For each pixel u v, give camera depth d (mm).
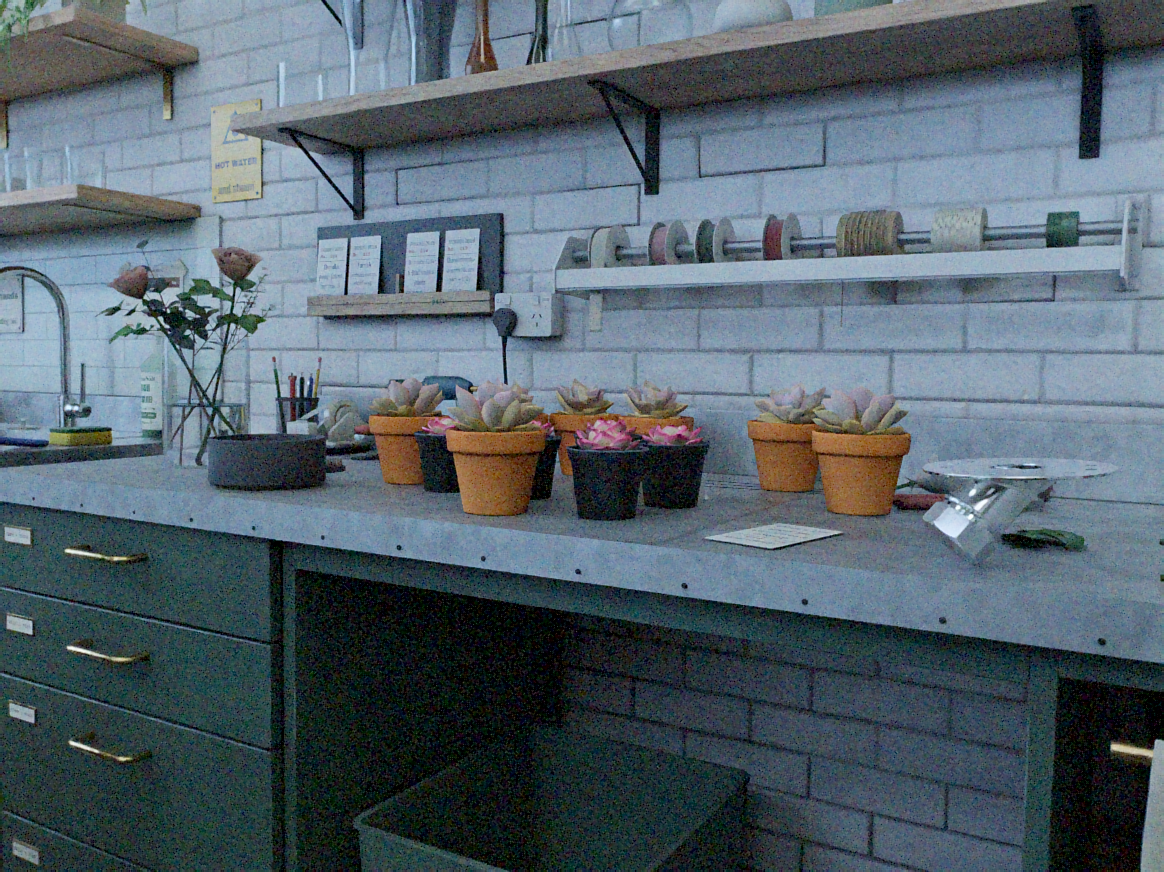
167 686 1276
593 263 1528
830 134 1449
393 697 1338
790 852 1538
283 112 1696
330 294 1929
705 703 1598
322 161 1954
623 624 1666
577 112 1602
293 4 1973
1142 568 834
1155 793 667
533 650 1634
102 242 2302
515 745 1523
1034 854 777
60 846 1415
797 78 1399
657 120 1581
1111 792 1309
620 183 1628
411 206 1849
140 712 1316
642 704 1656
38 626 1414
